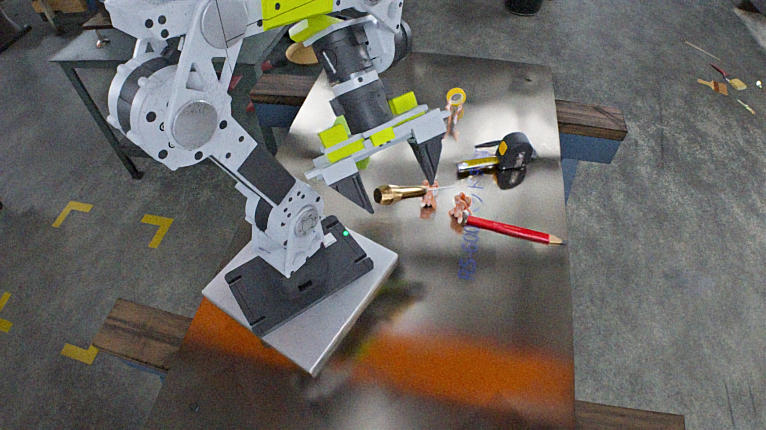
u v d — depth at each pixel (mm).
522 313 614
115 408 1142
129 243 1523
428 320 614
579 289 1341
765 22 2606
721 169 1661
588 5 2642
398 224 725
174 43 1225
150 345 623
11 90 2330
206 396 552
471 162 796
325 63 471
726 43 2366
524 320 607
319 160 518
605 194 1590
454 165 809
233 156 383
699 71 2144
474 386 551
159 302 1364
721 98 1985
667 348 1197
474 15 2540
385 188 509
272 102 1036
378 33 487
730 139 1782
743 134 1805
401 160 822
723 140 1778
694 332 1221
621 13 2576
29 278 1435
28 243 1541
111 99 311
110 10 275
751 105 1952
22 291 1399
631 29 2435
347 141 490
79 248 1517
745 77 2120
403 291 645
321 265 597
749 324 1220
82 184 1738
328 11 381
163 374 673
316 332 591
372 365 575
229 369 576
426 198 736
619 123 912
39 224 1603
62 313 1341
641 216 1517
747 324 1221
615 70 2135
